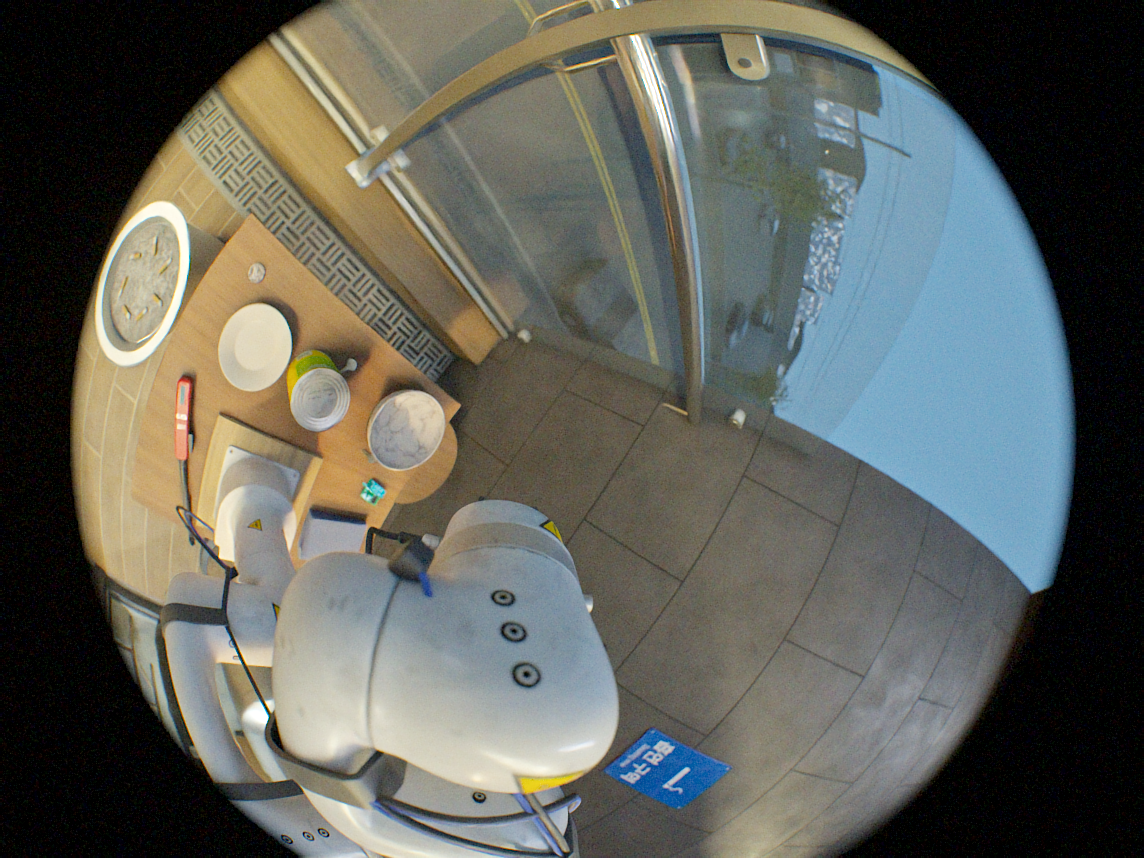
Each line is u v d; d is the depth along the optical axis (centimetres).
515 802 6.1
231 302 18.9
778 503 64.6
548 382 104.4
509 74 19.2
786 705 41.6
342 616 5.9
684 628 60.3
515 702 5.8
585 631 9.2
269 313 23.3
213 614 8.9
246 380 23.7
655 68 14.3
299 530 37.6
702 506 71.4
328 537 40.5
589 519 80.0
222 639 8.8
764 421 74.1
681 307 46.2
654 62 13.6
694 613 61.2
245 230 16.0
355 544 45.6
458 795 5.6
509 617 8.4
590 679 7.1
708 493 72.2
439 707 5.2
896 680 28.7
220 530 20.0
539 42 13.5
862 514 54.0
